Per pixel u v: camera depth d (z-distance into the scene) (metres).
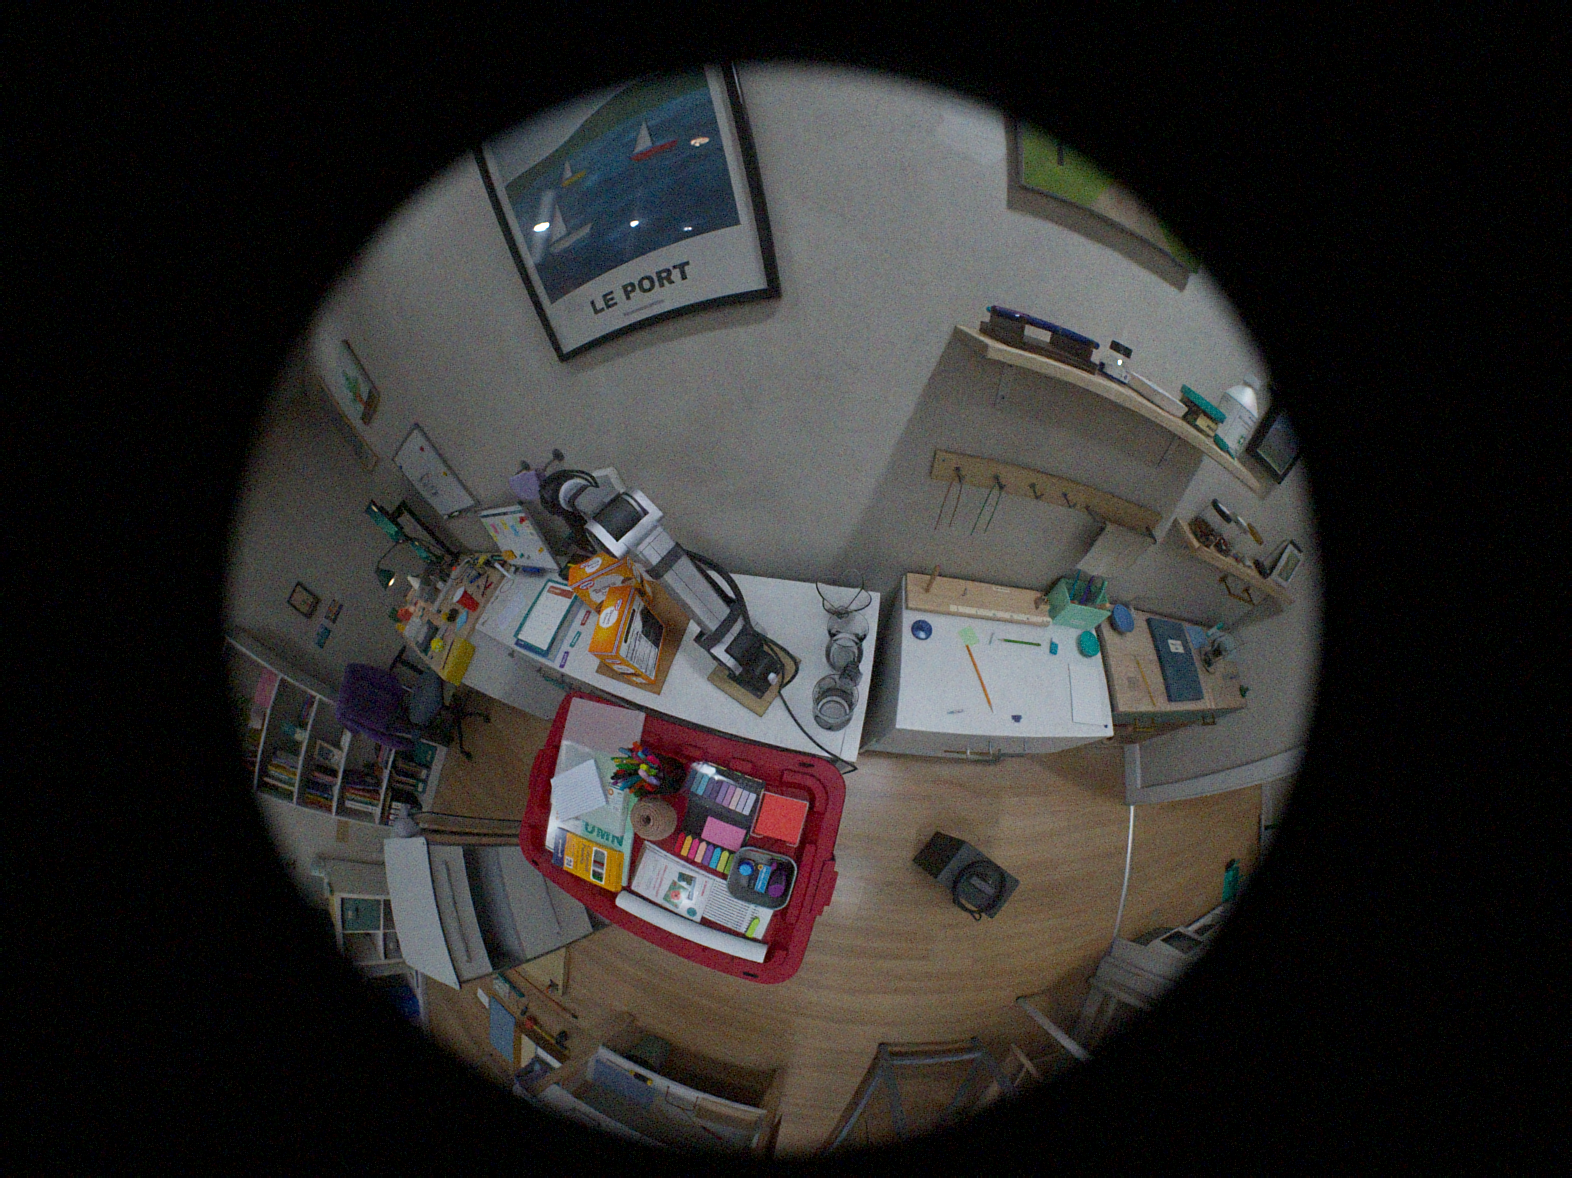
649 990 0.623
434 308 0.202
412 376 0.337
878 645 1.120
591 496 0.400
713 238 0.213
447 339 0.285
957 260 0.181
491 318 0.279
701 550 0.868
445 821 0.519
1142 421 0.213
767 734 0.577
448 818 0.495
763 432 0.510
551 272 0.227
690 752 0.551
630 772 0.455
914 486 0.528
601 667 0.705
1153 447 0.229
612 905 0.382
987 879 0.575
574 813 0.476
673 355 0.394
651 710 1.012
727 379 0.427
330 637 0.631
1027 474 0.402
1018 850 0.788
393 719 0.799
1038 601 0.586
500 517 0.783
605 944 0.756
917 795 1.035
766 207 0.170
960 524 0.567
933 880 0.823
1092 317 0.148
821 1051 0.397
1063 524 0.459
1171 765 0.503
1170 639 0.424
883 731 0.695
